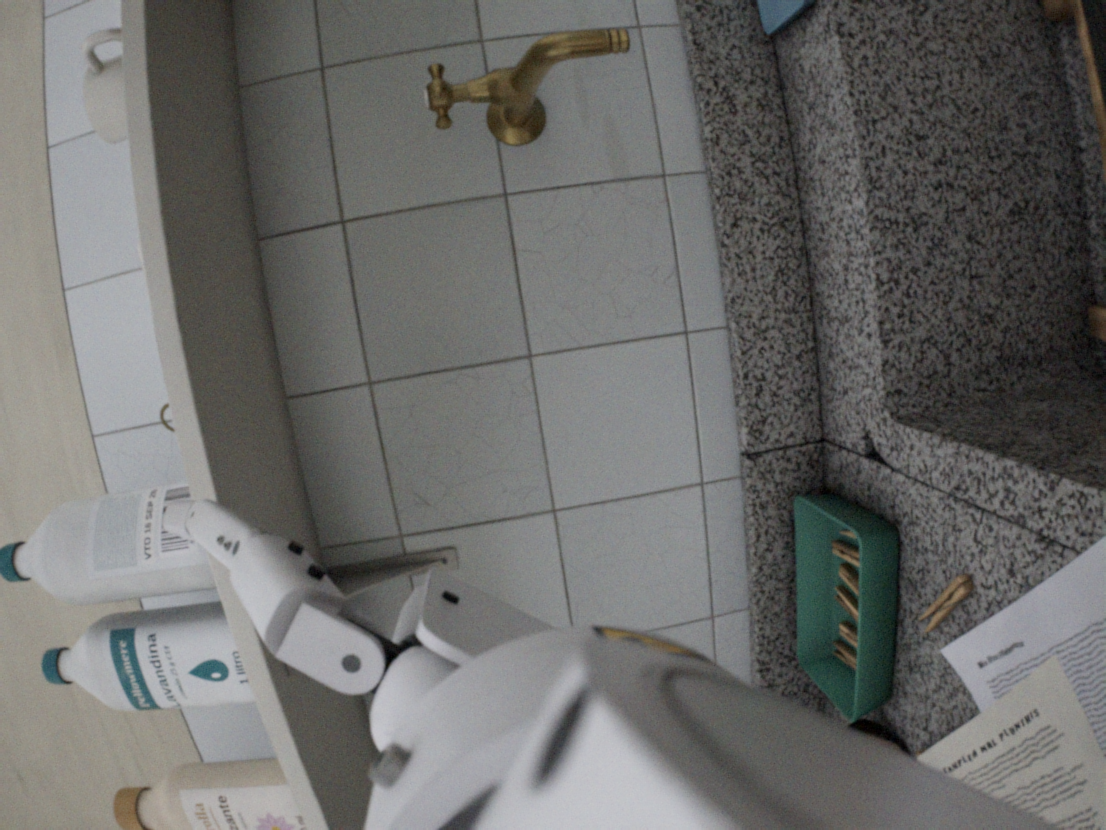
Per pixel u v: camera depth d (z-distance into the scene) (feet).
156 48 1.171
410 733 0.292
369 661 0.406
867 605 1.646
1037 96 1.498
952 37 1.457
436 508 2.057
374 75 1.786
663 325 2.018
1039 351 1.651
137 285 1.828
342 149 1.821
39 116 1.672
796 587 2.122
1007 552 1.209
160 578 1.519
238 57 1.726
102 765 2.127
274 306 1.890
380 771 0.252
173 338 1.254
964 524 1.356
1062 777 1.013
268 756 2.176
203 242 1.415
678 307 2.011
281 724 1.443
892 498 1.666
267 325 1.839
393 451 2.010
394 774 0.253
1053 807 1.031
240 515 0.588
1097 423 1.241
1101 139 1.263
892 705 1.751
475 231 1.908
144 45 1.123
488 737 0.227
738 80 1.788
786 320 1.943
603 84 1.856
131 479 1.939
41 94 1.657
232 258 1.602
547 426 2.042
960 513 1.368
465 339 1.967
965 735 1.353
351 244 1.879
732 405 2.087
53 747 2.094
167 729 2.119
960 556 1.382
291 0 1.707
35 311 1.798
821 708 2.239
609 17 1.815
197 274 1.366
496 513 2.078
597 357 2.017
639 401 2.056
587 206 1.926
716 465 2.120
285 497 1.779
